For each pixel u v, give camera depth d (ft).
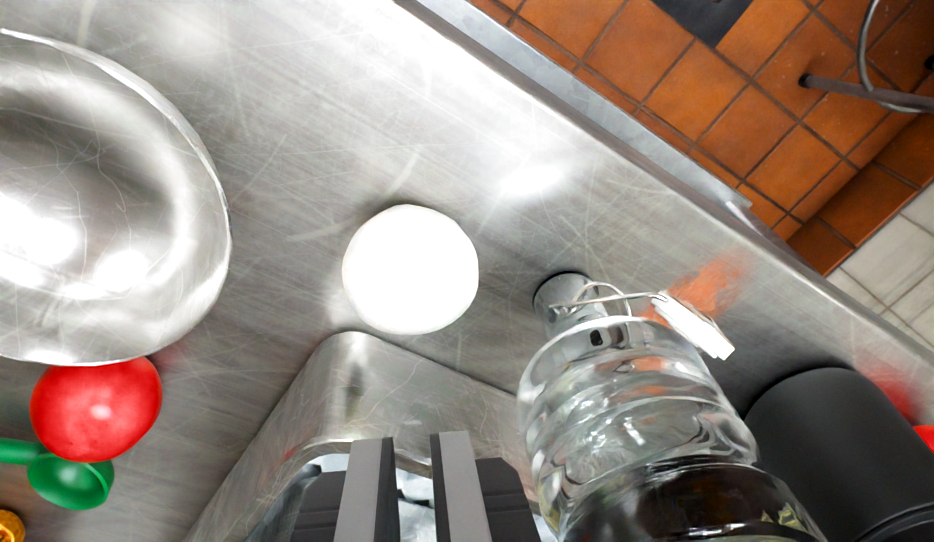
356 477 0.301
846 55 4.034
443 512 0.269
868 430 1.225
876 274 4.101
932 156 4.103
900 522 1.095
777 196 4.574
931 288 3.771
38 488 1.214
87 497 1.249
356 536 0.256
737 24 3.843
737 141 4.288
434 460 0.314
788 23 3.876
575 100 3.310
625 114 3.387
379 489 0.290
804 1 3.812
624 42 3.825
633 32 3.798
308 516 0.294
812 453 1.251
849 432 1.232
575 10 3.688
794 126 4.274
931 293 3.759
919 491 1.116
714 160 4.349
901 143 4.334
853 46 4.006
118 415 1.035
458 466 0.307
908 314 3.819
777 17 3.847
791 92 4.133
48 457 1.169
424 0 2.954
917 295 3.822
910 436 1.223
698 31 3.827
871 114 4.290
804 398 1.320
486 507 0.294
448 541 0.250
